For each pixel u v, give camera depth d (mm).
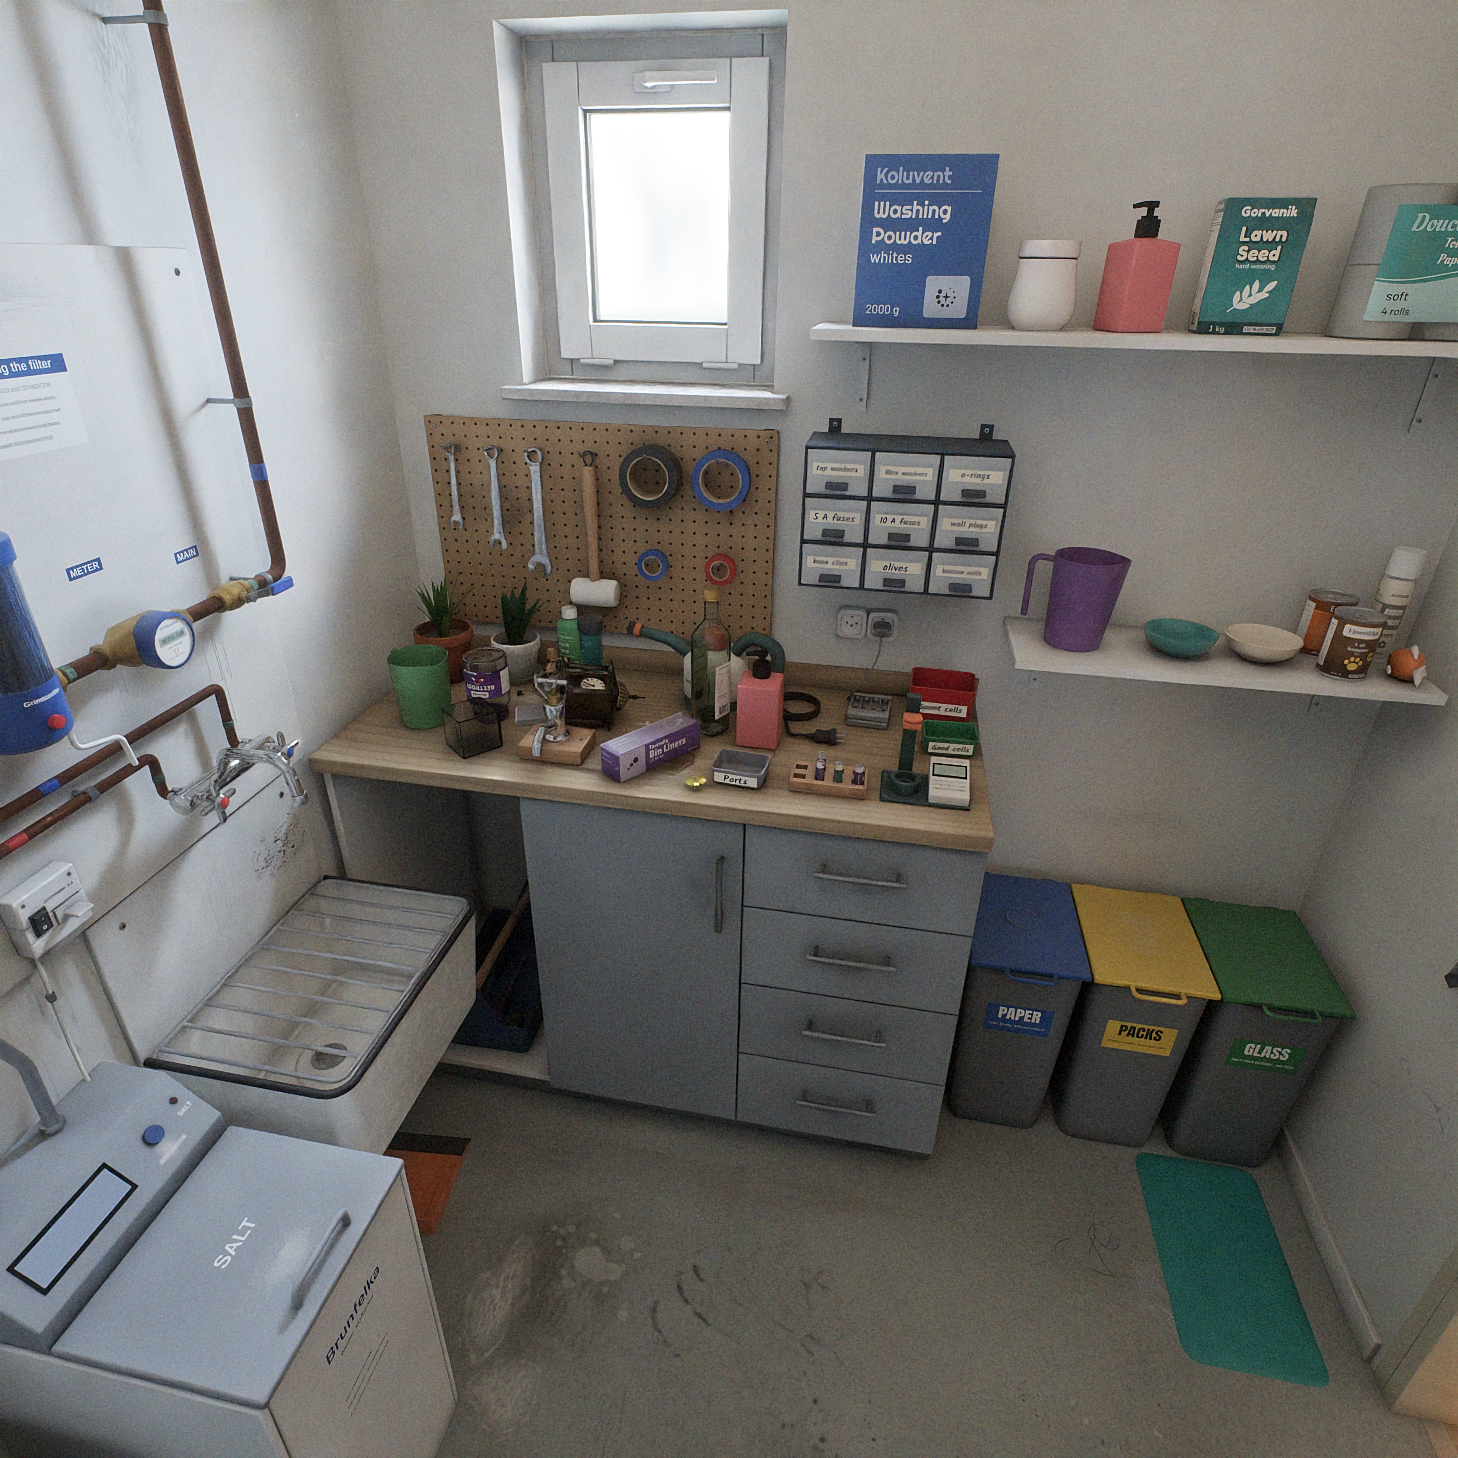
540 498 1771
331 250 1571
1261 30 1296
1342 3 1266
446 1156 1860
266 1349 971
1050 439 1601
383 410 1778
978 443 1577
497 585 1929
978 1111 1938
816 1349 1540
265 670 1484
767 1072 1762
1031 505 1659
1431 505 1531
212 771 1292
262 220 1399
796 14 1394
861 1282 1643
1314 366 1472
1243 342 1298
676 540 1803
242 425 1300
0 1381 1028
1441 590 1552
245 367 1394
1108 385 1544
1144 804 1890
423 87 1541
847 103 1433
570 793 1527
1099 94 1365
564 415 1754
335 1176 1155
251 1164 1169
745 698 1609
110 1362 958
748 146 1572
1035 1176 1840
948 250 1375
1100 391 1550
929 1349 1542
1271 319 1350
